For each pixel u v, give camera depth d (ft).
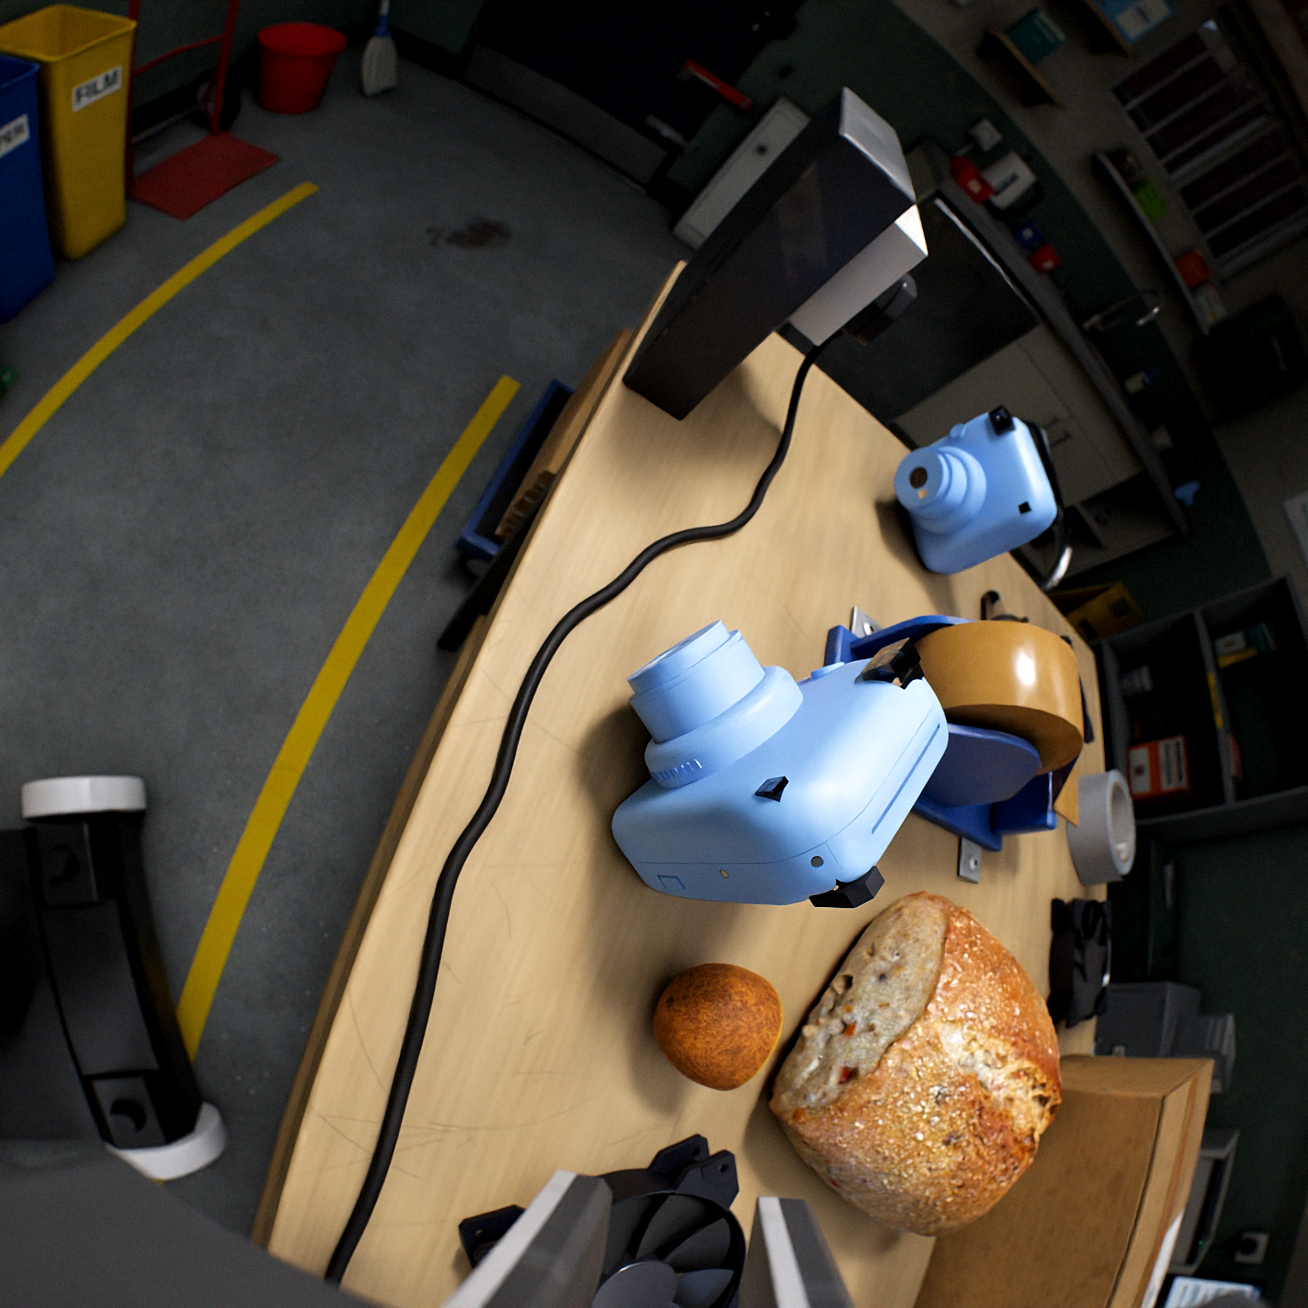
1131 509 7.163
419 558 3.704
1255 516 5.381
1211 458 6.236
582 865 0.786
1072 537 8.030
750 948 0.882
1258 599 4.528
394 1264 0.463
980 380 5.891
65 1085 1.400
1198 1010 3.807
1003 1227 0.779
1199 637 4.933
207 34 2.814
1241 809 3.914
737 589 1.097
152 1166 1.420
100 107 1.877
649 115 5.681
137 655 2.617
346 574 3.416
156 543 2.812
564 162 5.969
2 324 2.338
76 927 1.672
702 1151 0.710
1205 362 5.623
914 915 0.898
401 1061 0.569
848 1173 0.650
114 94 1.898
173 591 2.814
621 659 0.920
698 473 1.139
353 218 4.157
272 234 3.699
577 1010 0.714
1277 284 4.161
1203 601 5.836
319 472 3.486
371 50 4.204
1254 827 4.146
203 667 2.814
